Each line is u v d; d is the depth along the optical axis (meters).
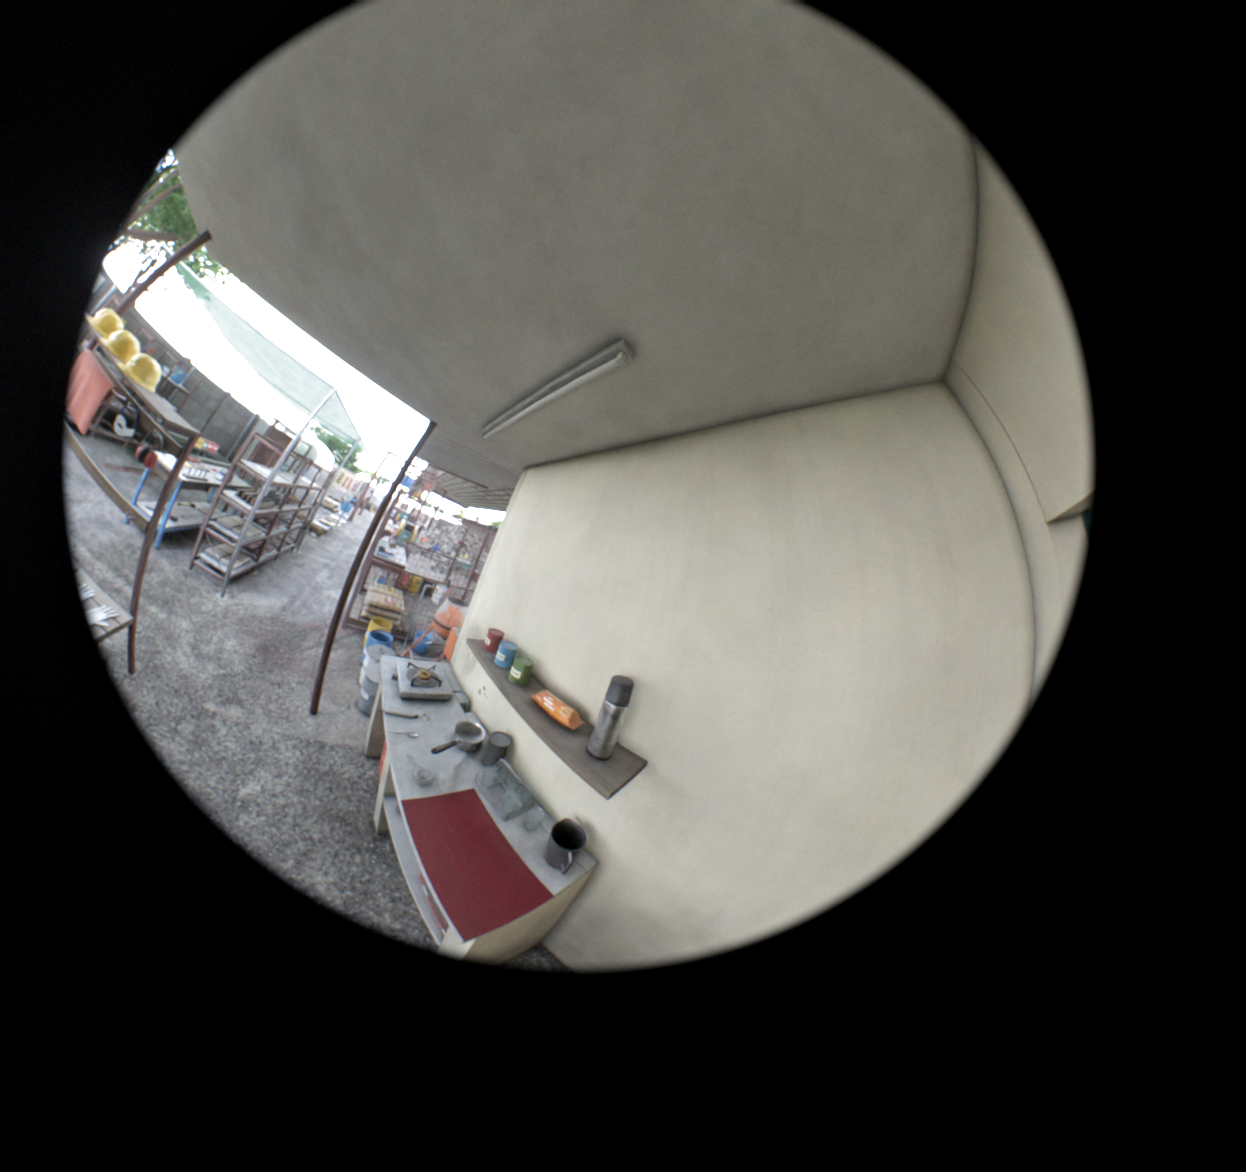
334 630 0.826
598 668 0.615
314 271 0.485
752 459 0.662
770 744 0.207
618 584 0.772
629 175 0.256
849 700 0.159
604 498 1.075
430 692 0.734
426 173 0.257
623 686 0.440
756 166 0.160
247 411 2.601
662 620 0.592
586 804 0.283
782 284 0.335
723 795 0.168
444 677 0.912
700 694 0.391
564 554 1.049
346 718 0.621
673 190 0.261
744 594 0.480
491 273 0.528
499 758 0.477
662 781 0.266
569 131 0.190
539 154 0.238
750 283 0.370
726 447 0.759
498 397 1.104
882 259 0.153
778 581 0.434
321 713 0.519
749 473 0.648
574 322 0.634
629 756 0.347
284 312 0.707
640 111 0.136
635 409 0.912
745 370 0.580
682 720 0.368
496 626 1.070
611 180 0.273
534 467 1.790
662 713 0.410
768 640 0.371
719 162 0.182
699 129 0.139
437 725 0.575
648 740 0.373
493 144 0.214
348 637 1.462
